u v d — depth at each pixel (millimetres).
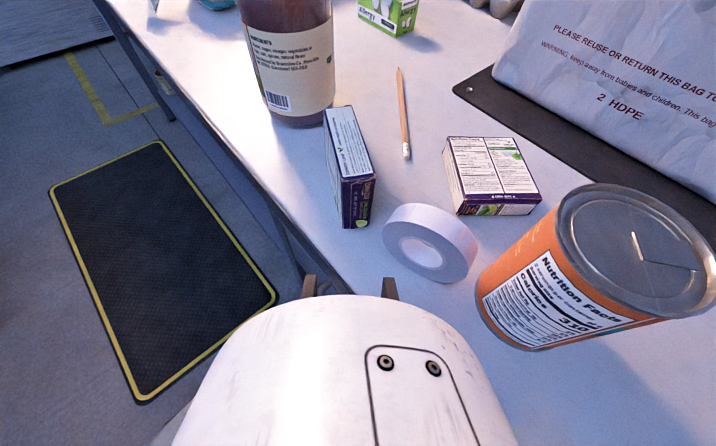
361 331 62
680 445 190
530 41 339
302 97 300
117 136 1580
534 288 167
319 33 260
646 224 153
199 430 51
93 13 1921
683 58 254
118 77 1864
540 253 159
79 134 1580
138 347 1015
